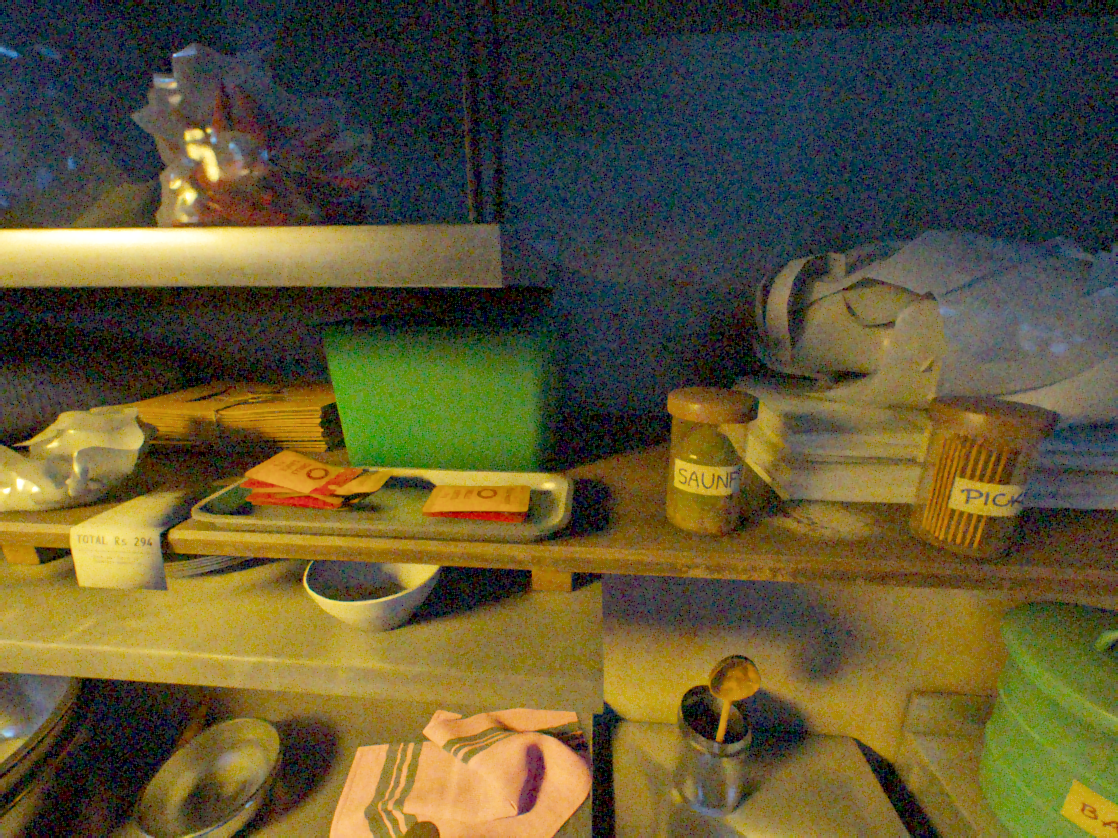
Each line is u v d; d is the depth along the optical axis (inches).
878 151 20.25
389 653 12.74
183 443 19.81
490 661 12.47
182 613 14.32
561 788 23.90
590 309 23.22
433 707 28.76
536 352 14.62
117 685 30.37
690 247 22.00
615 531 12.61
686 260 22.18
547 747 24.87
